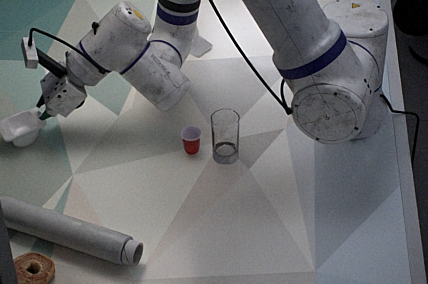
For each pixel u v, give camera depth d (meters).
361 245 1.982
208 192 2.116
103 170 2.181
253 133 2.268
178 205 2.087
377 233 2.008
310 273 1.927
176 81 2.167
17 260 1.929
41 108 2.362
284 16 1.912
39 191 2.132
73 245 1.957
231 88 2.405
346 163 2.178
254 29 2.607
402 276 1.915
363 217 2.045
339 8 2.159
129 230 2.032
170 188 2.129
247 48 2.538
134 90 2.409
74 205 2.095
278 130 2.274
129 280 1.925
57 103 2.177
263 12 1.917
